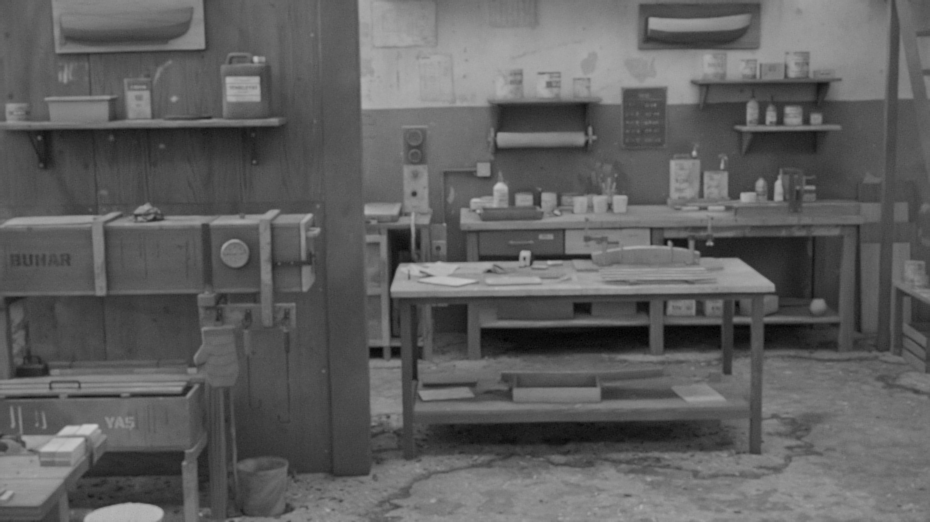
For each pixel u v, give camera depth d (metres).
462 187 8.669
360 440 5.747
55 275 5.100
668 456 6.013
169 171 5.604
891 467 5.822
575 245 7.911
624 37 8.520
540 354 8.166
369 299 8.783
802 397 7.037
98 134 5.582
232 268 5.093
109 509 4.673
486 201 8.382
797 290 8.763
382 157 8.641
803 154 8.629
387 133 8.617
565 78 8.560
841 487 5.563
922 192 8.663
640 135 8.606
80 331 5.710
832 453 6.039
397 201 8.684
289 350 5.068
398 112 8.597
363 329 5.673
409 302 5.896
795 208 7.882
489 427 6.528
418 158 8.223
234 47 5.526
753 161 8.637
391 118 8.603
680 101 8.580
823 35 8.514
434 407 6.026
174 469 5.497
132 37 5.467
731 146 8.622
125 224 5.088
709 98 8.576
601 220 7.876
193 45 5.507
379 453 6.151
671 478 5.716
